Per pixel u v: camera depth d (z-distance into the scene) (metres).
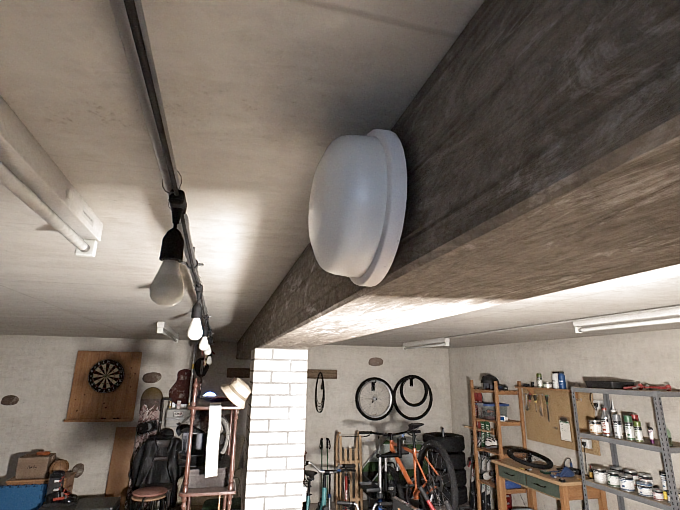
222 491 2.099
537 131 0.364
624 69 0.286
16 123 0.706
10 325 4.474
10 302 2.826
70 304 2.873
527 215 0.387
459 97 0.500
